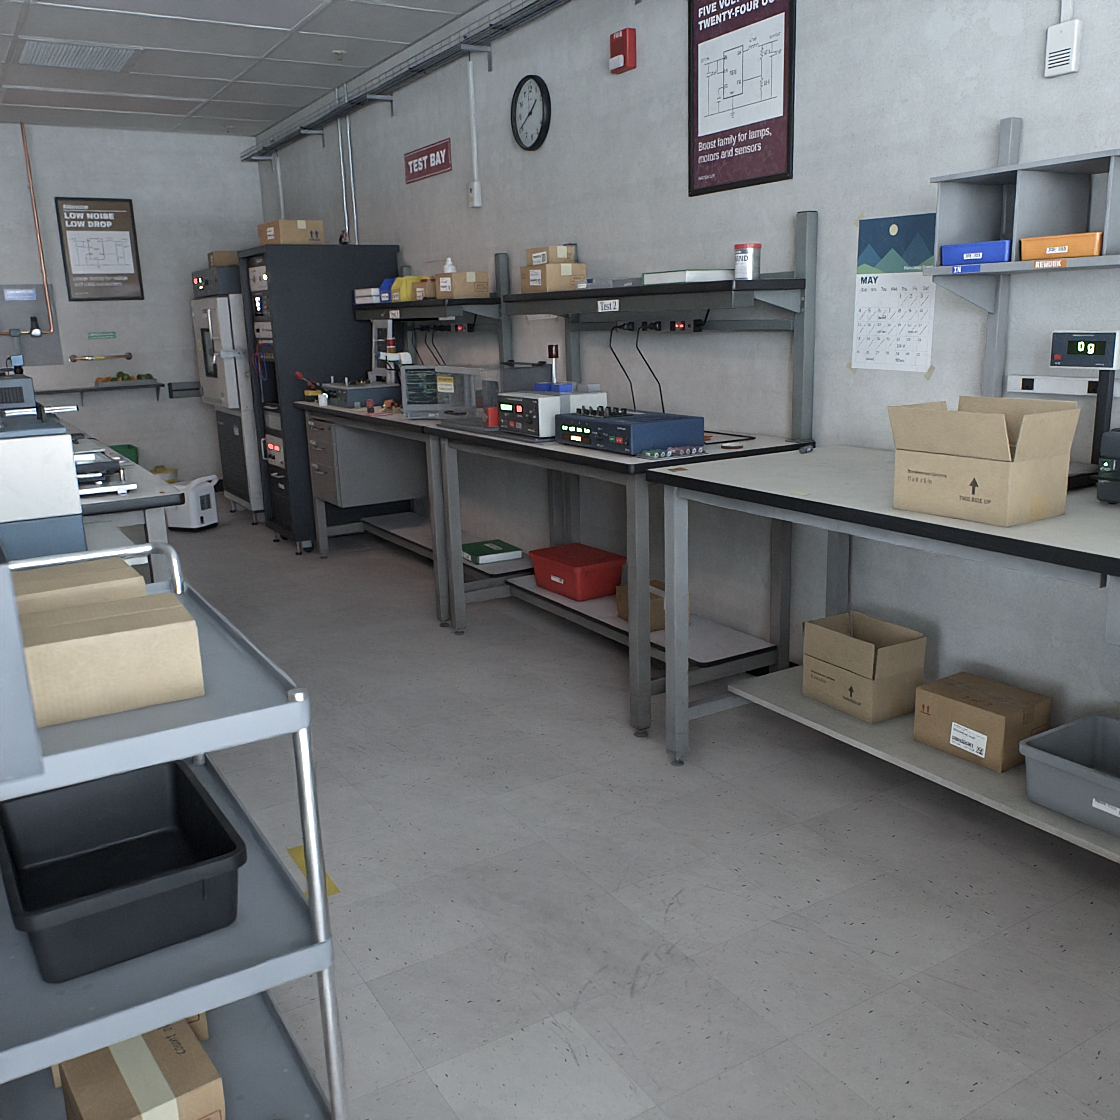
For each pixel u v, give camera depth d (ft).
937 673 10.289
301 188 24.182
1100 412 8.042
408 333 19.729
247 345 20.458
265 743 11.125
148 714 4.424
